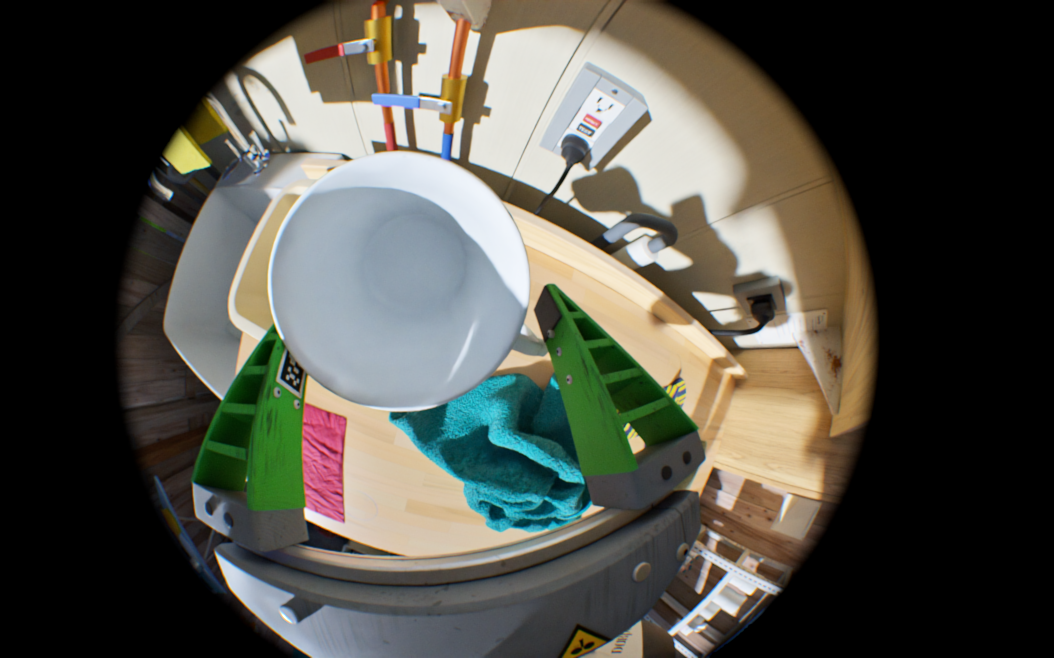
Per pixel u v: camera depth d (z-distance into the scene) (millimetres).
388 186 57
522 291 67
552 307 82
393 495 259
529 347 86
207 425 620
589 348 69
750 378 432
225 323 427
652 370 368
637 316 363
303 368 57
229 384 260
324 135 232
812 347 165
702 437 421
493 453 282
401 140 265
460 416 283
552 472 241
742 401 440
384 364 89
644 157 185
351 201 55
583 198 311
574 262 322
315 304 68
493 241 72
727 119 62
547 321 87
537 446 243
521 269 64
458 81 129
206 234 229
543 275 323
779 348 338
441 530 270
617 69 86
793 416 224
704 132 100
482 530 284
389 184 55
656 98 98
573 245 281
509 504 228
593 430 62
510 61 113
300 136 217
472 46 95
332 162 208
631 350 356
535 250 322
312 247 56
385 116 184
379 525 248
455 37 71
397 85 151
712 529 588
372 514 248
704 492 803
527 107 177
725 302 361
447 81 128
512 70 125
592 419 63
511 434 248
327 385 62
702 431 420
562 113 145
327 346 70
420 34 71
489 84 151
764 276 213
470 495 244
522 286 67
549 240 289
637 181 229
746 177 107
